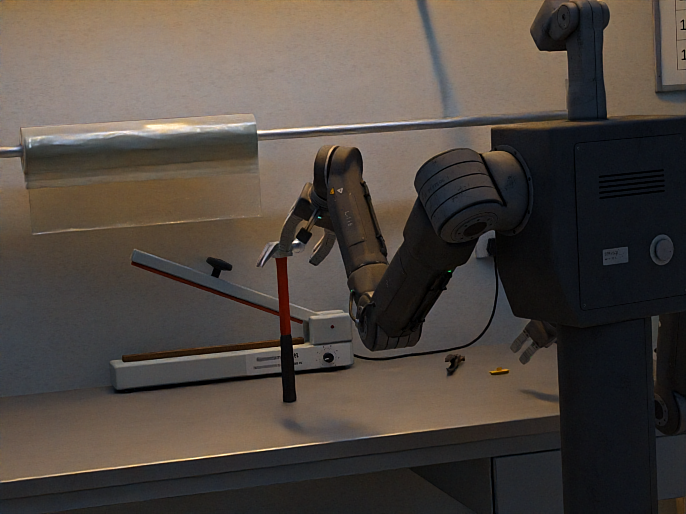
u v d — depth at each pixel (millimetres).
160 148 3588
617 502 2621
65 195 3720
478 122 3830
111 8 3712
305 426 3213
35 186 3699
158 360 3679
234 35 3797
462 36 3953
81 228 3737
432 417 3231
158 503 3844
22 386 3731
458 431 3143
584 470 2633
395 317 2819
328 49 3863
